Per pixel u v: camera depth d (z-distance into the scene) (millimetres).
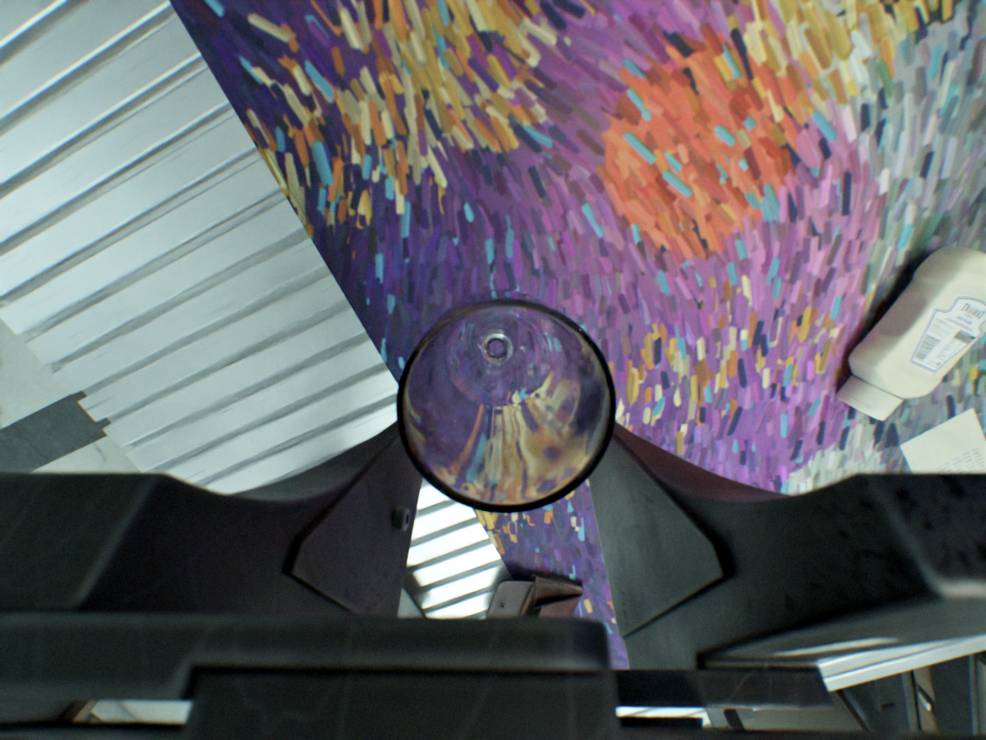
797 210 357
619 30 312
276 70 322
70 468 1345
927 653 558
